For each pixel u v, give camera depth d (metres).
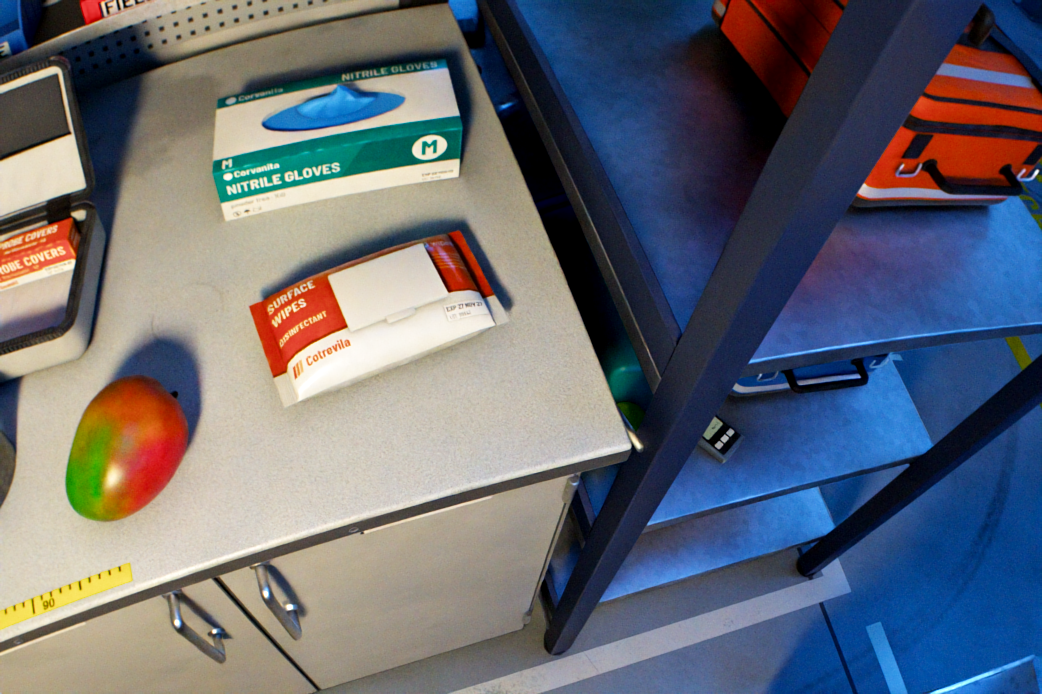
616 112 0.746
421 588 0.970
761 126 0.784
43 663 0.700
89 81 0.727
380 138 0.632
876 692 1.658
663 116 0.758
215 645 0.826
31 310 0.581
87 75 0.674
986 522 1.831
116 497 0.520
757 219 0.444
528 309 0.693
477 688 1.496
